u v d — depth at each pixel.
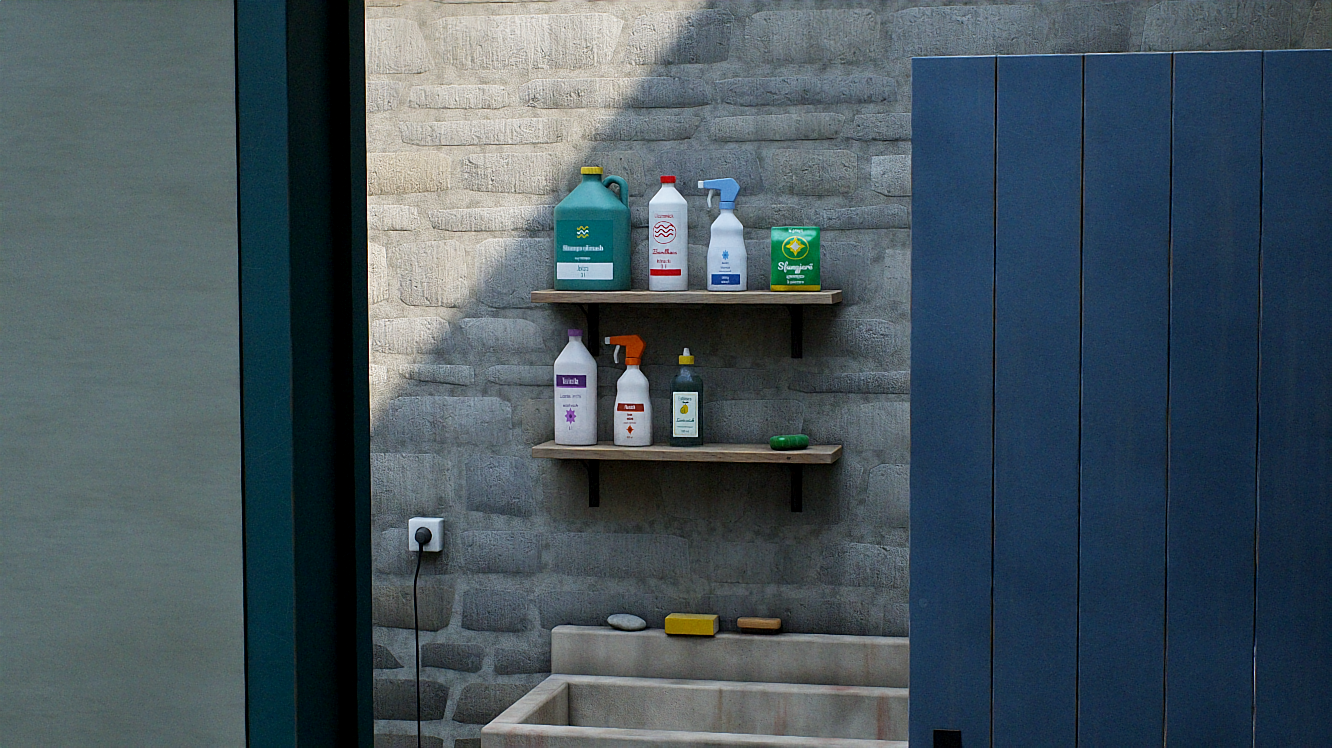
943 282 3.406
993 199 3.379
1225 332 3.307
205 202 1.492
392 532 5.335
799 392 5.116
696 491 5.177
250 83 1.482
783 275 4.986
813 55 5.055
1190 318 3.318
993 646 3.425
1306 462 3.290
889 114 5.030
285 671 1.505
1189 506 3.337
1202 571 3.338
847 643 5.076
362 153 1.580
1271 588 3.315
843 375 5.091
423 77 5.245
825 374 5.100
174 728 1.522
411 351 5.294
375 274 5.299
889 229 5.049
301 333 1.505
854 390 5.089
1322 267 3.266
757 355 5.129
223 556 1.506
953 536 3.429
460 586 5.312
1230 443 3.316
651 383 5.182
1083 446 3.370
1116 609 3.374
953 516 3.427
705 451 5.000
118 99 1.499
